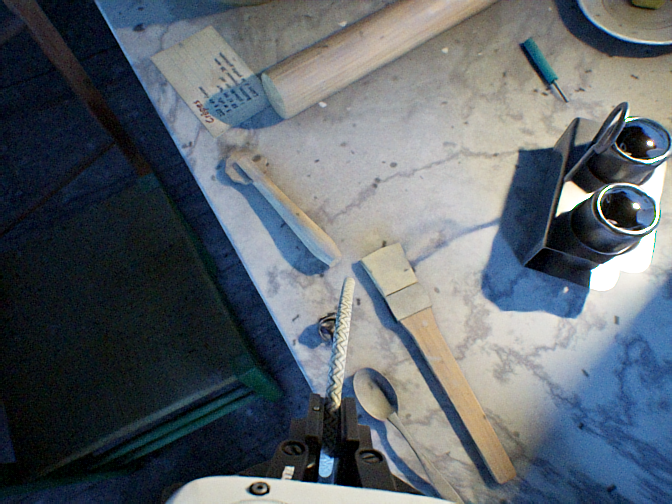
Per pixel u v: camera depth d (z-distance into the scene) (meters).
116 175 1.410
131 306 0.794
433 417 0.365
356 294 0.402
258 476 0.171
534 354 0.381
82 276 0.816
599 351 0.382
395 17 0.455
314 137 0.463
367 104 0.477
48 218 1.359
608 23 0.487
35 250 0.829
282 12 0.524
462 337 0.387
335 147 0.459
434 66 0.493
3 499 1.100
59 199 1.382
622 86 0.478
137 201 0.862
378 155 0.454
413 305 0.389
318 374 0.378
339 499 0.143
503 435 0.359
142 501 1.088
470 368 0.378
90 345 0.774
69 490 1.101
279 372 1.187
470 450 0.356
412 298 0.391
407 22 0.458
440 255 0.415
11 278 0.813
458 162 0.450
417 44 0.478
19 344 0.770
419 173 0.446
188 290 0.797
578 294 0.399
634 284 0.402
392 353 0.383
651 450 0.355
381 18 0.455
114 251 0.832
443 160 0.451
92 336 0.779
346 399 0.220
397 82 0.486
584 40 0.501
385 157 0.453
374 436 0.360
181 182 1.399
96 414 0.727
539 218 0.407
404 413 0.366
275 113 0.475
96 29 1.620
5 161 1.433
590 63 0.490
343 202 0.436
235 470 1.107
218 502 0.136
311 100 0.450
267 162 0.454
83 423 0.721
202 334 0.770
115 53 1.582
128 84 1.535
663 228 0.420
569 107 0.470
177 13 0.526
